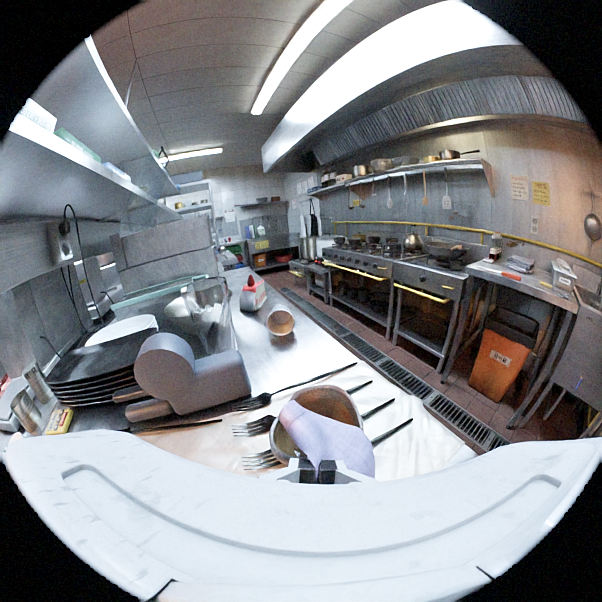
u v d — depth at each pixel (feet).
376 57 1.767
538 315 2.673
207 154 9.035
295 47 2.269
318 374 1.047
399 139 4.896
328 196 9.858
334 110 3.466
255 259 14.137
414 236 5.203
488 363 2.933
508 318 2.972
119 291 2.713
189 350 0.805
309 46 2.283
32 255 0.562
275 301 2.091
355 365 1.072
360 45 1.774
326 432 0.426
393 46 1.331
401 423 0.680
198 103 4.128
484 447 2.018
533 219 2.292
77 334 1.427
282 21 1.317
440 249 3.735
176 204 6.762
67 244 0.977
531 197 2.172
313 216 11.528
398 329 5.260
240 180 13.034
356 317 7.360
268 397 0.887
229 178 12.645
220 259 5.620
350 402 0.588
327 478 0.255
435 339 4.543
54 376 0.598
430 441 0.565
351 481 0.222
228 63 2.574
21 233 0.389
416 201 5.492
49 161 0.360
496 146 2.420
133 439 0.178
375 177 5.624
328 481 0.253
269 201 14.505
